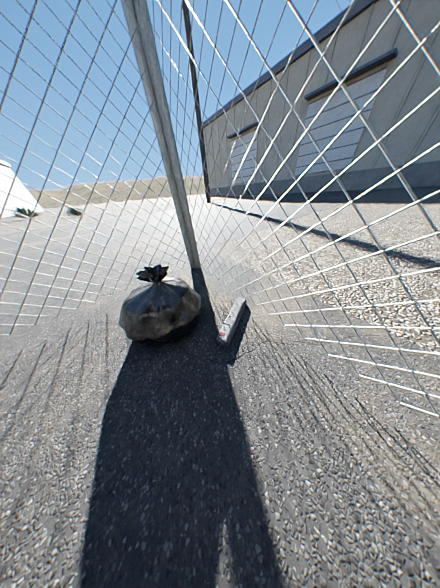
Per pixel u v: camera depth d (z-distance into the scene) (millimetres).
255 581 194
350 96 189
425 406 327
